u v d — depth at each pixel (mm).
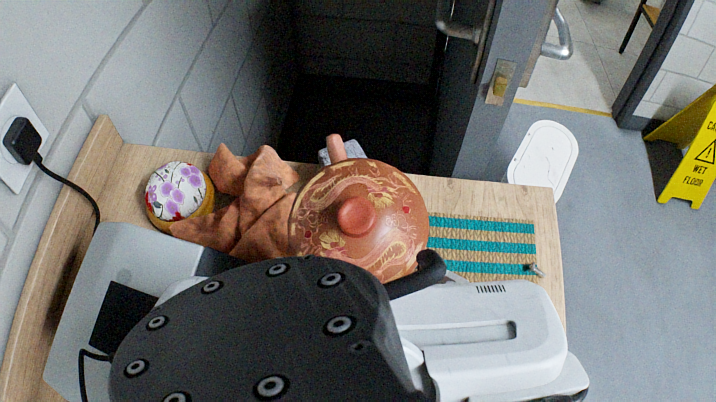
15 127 317
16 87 326
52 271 391
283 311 76
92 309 277
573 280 1317
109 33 499
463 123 583
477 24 478
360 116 1763
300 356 61
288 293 82
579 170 1597
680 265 1305
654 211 1464
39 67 371
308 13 1519
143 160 528
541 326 168
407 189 253
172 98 720
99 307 279
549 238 459
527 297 193
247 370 60
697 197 1414
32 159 340
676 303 1211
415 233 242
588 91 1875
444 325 178
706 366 1026
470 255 447
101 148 491
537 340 159
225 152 481
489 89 471
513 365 146
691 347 1090
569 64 1991
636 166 1604
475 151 564
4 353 304
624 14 2346
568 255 1376
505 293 199
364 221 225
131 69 572
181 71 741
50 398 328
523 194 496
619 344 1154
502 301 192
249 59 1125
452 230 466
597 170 1595
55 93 407
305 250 242
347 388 52
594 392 1064
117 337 266
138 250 311
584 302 1264
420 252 119
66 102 430
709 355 1050
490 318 179
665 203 1484
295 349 63
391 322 68
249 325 74
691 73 1381
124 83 558
